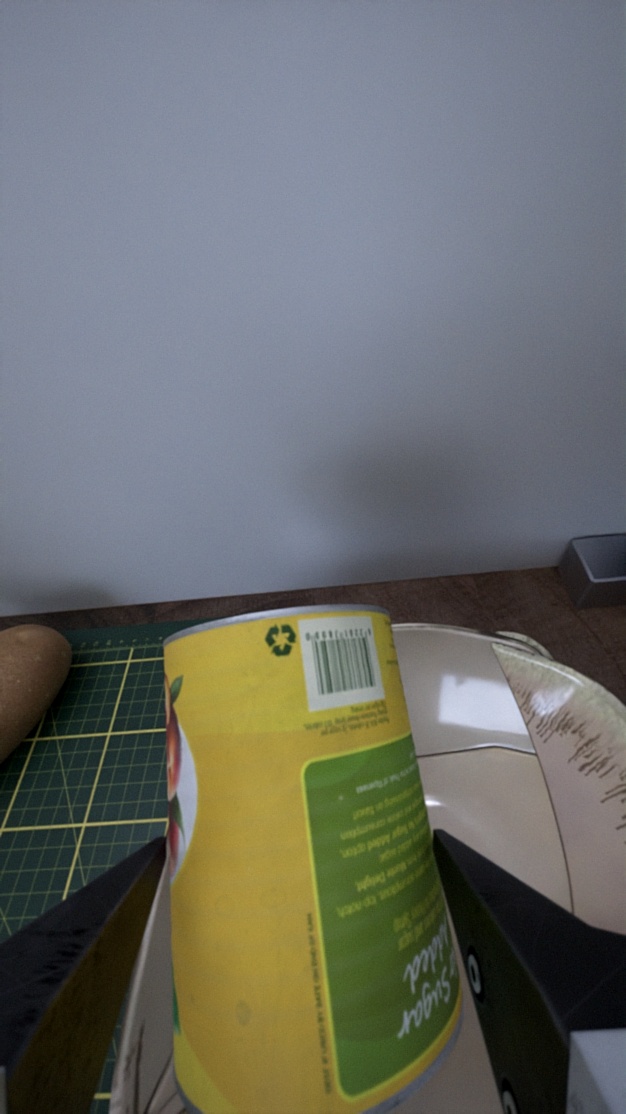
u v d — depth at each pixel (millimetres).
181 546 294
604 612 303
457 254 166
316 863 97
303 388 207
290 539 293
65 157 140
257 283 171
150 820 249
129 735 280
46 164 141
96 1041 76
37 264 163
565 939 75
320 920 94
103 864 238
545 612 307
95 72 126
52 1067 62
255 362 196
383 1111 85
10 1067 54
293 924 93
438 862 113
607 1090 51
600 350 198
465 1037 184
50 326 181
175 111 133
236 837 100
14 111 132
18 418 213
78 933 76
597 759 208
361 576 330
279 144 140
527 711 228
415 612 318
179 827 110
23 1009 61
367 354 195
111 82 128
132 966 91
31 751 280
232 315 180
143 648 319
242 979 92
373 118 136
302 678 110
